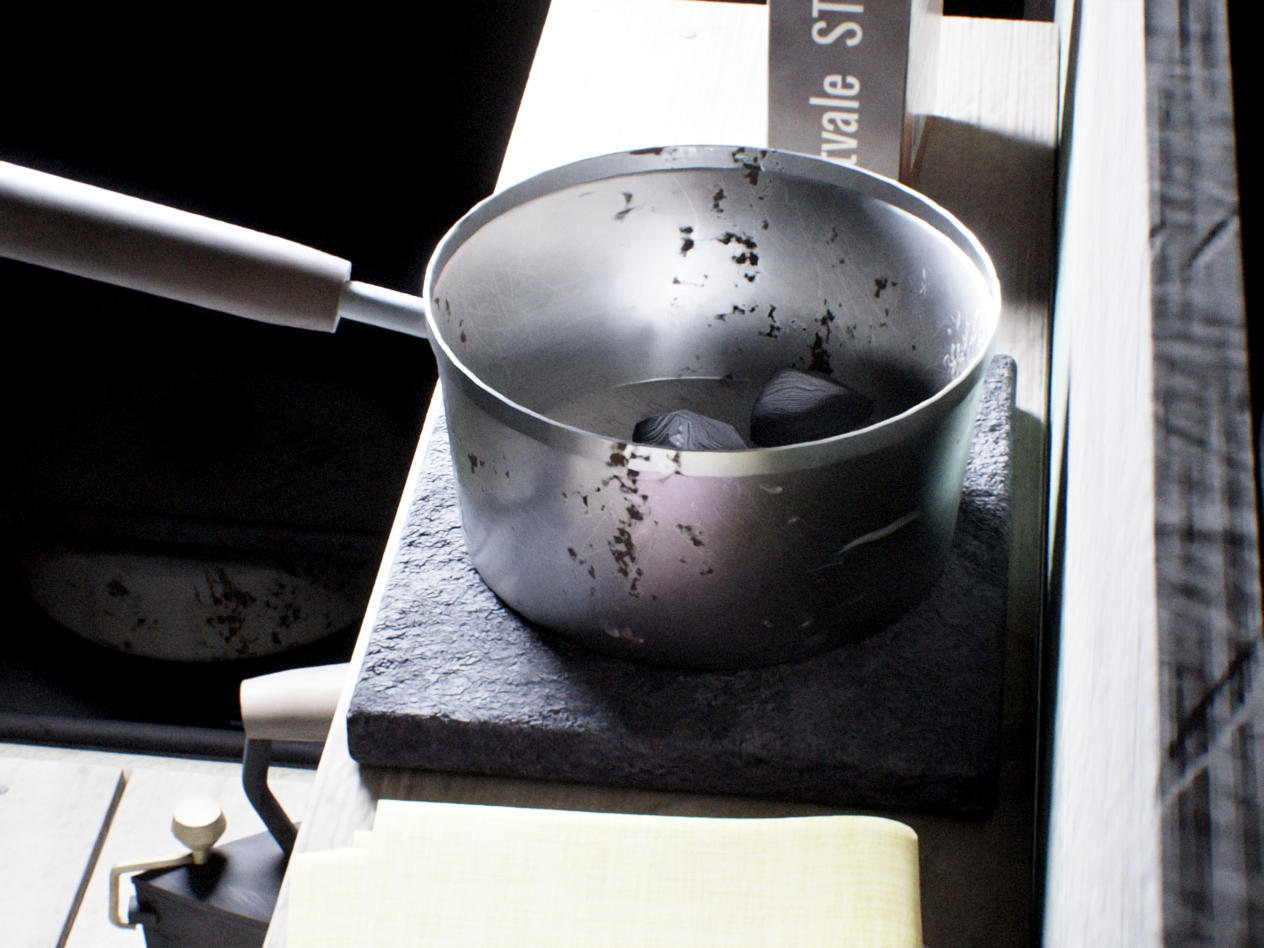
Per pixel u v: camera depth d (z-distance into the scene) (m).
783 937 0.740
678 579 0.845
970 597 0.894
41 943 1.453
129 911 1.316
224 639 2.197
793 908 0.747
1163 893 0.443
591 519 0.840
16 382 3.290
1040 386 1.013
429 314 0.865
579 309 0.955
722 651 0.861
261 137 3.699
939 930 0.814
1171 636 0.489
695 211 0.949
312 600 2.205
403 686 0.861
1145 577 0.504
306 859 0.765
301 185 3.612
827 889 0.751
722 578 0.844
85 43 3.881
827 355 0.962
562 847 0.764
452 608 0.889
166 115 3.734
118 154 3.666
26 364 3.317
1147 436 0.534
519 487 0.850
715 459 0.815
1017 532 0.950
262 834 1.317
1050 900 0.750
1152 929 0.439
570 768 0.853
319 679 1.248
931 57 1.106
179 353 3.335
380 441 2.295
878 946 0.735
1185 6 0.657
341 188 3.607
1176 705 0.476
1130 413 0.576
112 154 3.666
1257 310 1.304
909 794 0.843
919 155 1.105
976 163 1.126
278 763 2.253
